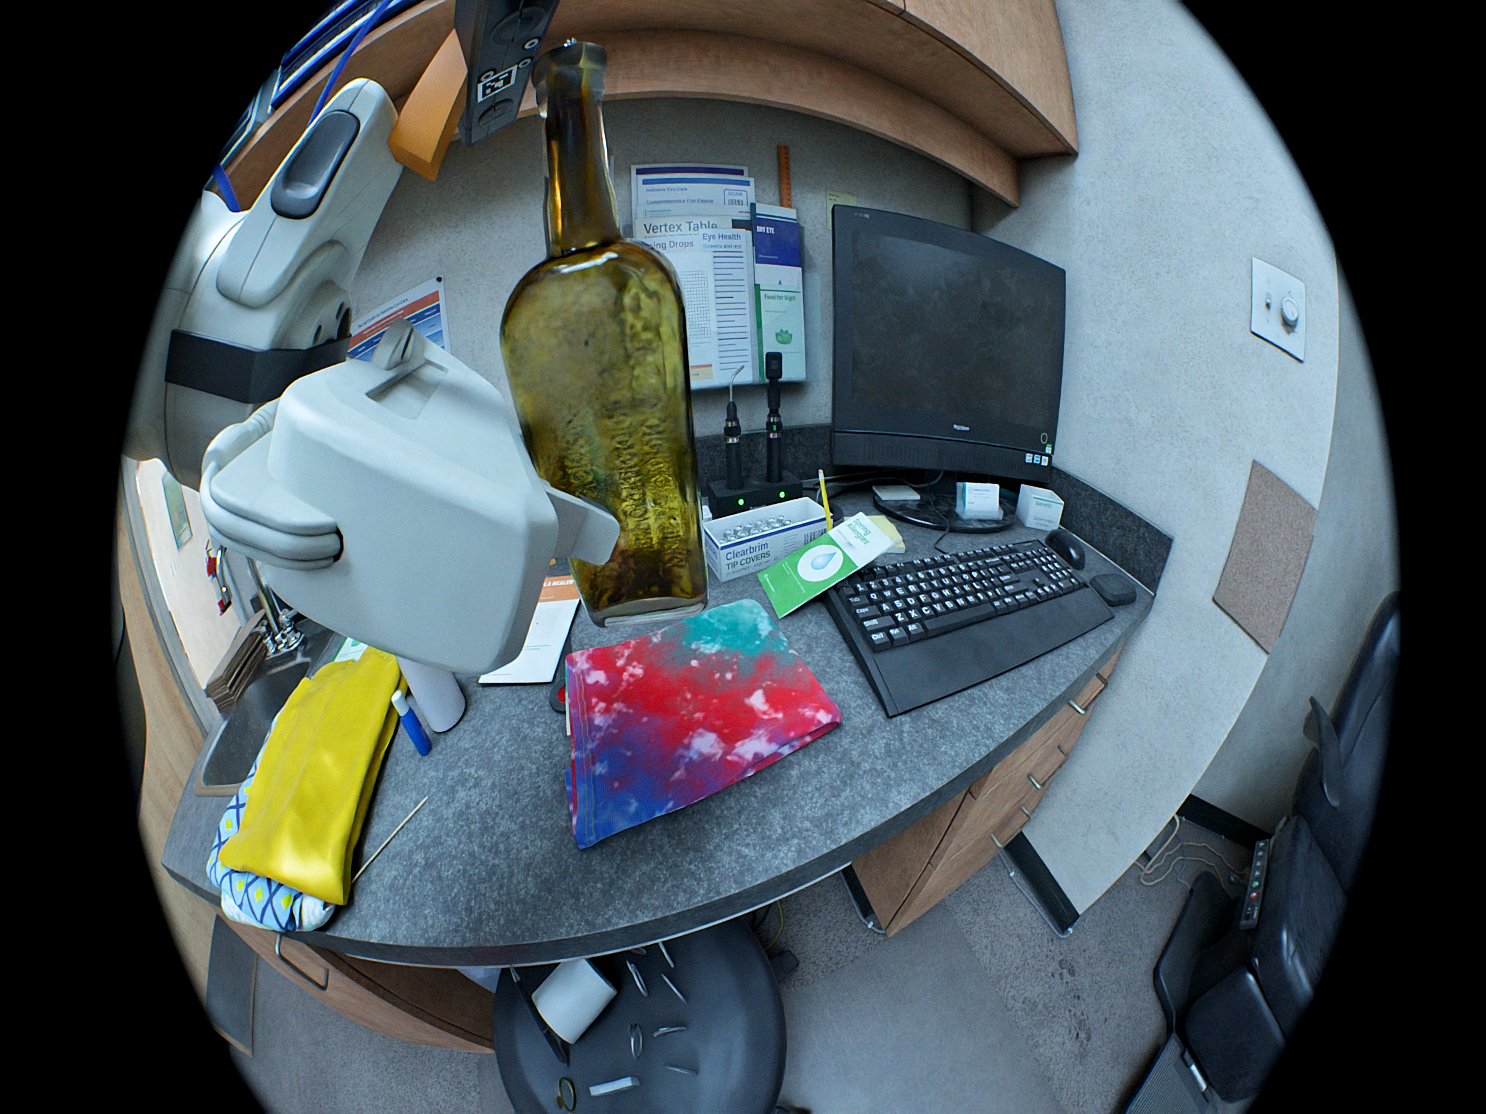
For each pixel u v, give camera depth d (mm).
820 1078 545
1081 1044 412
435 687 291
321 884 128
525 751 305
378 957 148
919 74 318
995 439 622
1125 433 475
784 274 594
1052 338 529
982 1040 532
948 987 659
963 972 678
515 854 230
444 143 59
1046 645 380
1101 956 564
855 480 818
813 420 778
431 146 52
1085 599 436
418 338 122
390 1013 261
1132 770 521
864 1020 639
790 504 599
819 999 691
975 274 502
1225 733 302
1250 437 213
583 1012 277
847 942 796
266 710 323
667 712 334
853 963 752
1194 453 337
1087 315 479
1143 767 493
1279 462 162
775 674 364
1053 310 506
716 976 361
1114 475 520
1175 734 420
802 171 532
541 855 233
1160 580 447
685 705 340
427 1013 312
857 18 227
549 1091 223
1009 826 697
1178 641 417
